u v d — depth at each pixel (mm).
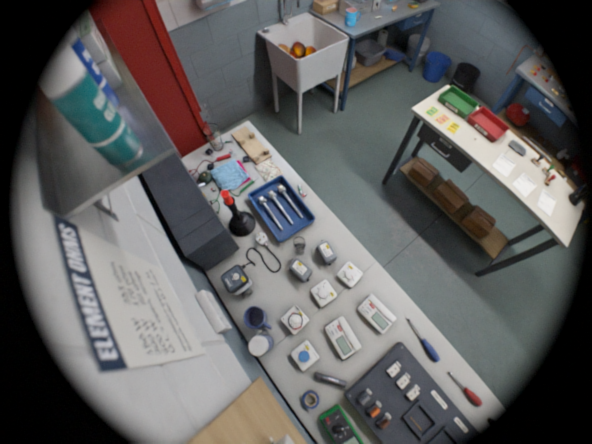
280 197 1286
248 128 1506
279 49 1964
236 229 1184
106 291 366
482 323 1782
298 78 2029
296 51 2217
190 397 391
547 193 1265
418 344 971
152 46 968
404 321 1014
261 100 2737
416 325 1005
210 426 328
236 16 1886
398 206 2248
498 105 2213
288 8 2101
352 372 936
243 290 1031
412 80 3024
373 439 823
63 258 310
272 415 594
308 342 966
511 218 2165
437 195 2069
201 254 949
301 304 1056
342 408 879
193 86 2117
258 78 2494
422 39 2688
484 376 1610
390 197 2290
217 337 740
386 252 2062
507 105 2623
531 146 2335
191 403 381
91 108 303
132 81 503
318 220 1227
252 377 777
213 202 1280
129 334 352
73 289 294
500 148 1411
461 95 1581
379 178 2384
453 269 1981
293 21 2141
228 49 2064
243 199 1288
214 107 2421
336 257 1089
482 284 1915
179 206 973
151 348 382
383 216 2207
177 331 513
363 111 2782
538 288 1868
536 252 1352
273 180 1296
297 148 2566
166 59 1047
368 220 2193
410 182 2357
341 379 925
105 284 375
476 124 1454
